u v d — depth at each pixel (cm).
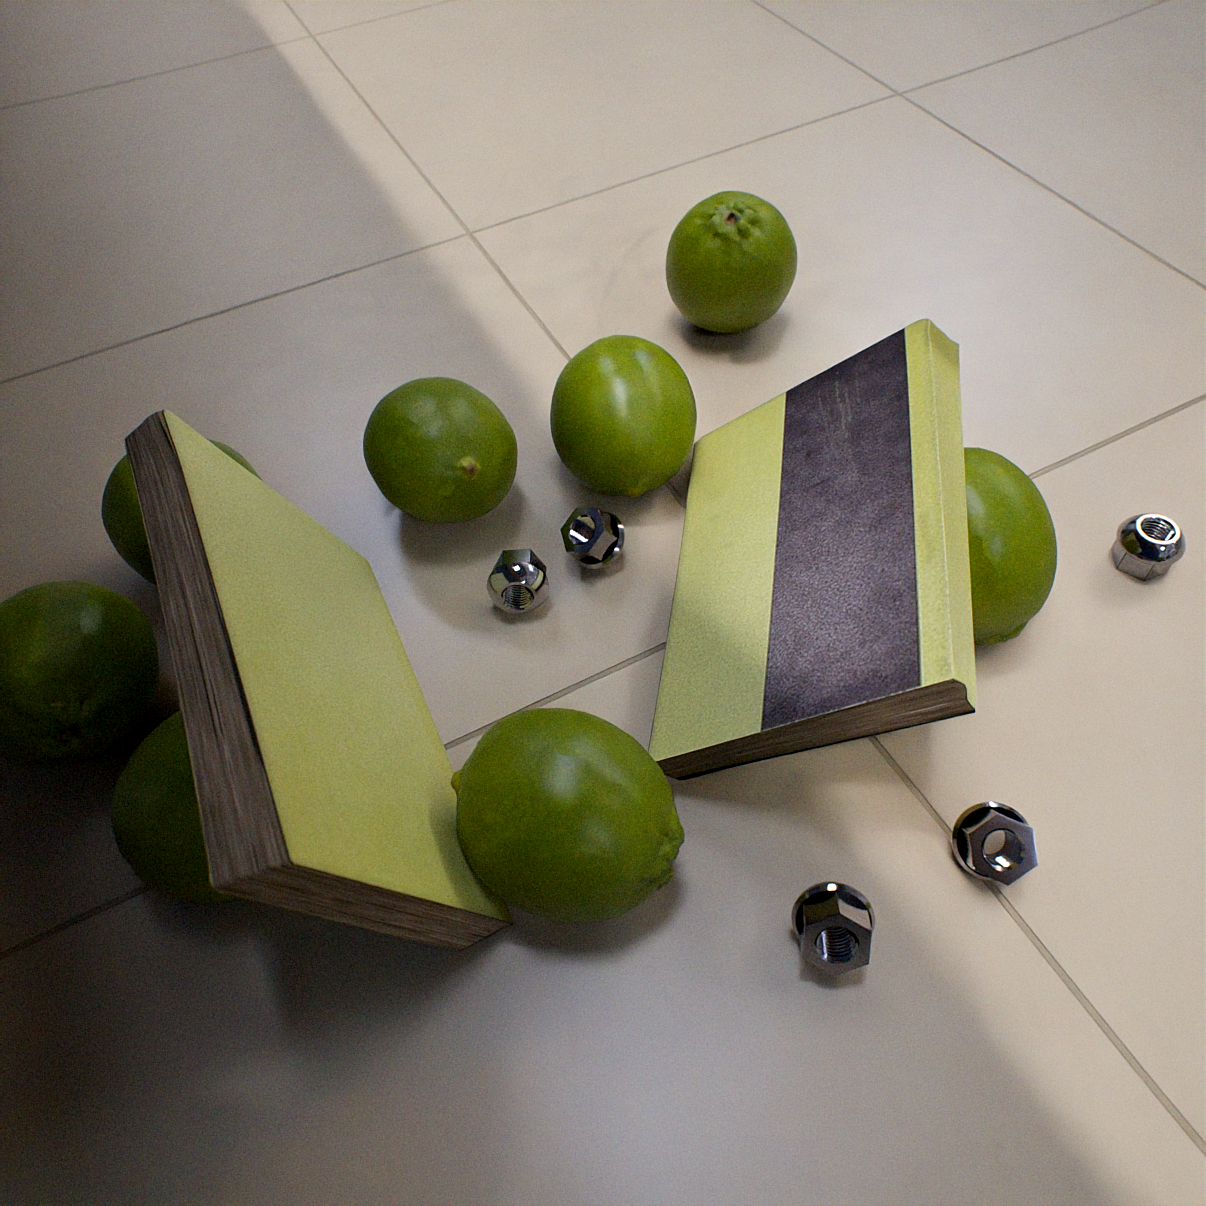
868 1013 28.7
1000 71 63.5
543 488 42.4
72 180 60.1
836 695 28.2
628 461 38.1
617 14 71.4
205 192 58.6
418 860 26.9
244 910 31.4
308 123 63.3
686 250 43.6
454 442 36.6
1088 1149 26.4
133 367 48.7
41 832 33.4
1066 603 37.4
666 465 38.7
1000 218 53.3
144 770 28.6
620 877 27.2
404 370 47.7
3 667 30.6
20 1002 29.9
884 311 48.8
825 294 49.9
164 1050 28.9
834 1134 26.8
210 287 52.6
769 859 31.6
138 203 58.2
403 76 66.8
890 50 66.0
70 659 31.1
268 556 30.3
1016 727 34.2
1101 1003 28.6
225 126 63.6
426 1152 26.9
